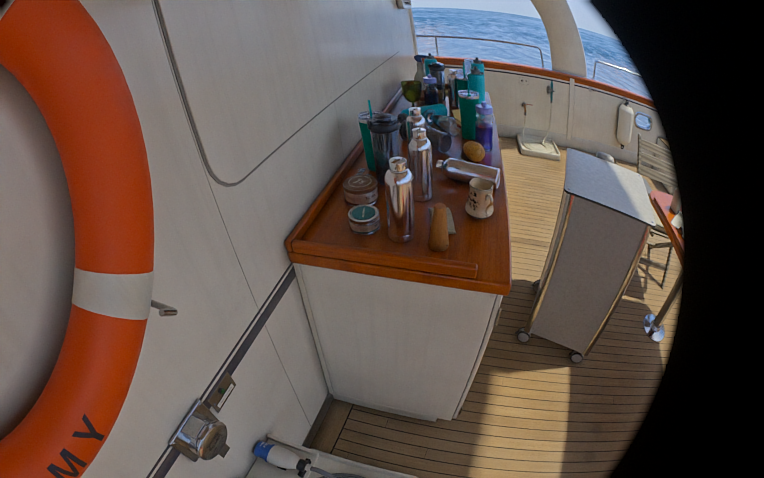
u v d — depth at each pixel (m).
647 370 0.978
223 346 0.732
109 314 0.356
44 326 0.360
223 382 0.739
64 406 0.305
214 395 0.713
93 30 0.262
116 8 0.358
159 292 0.554
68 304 0.396
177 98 0.519
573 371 1.214
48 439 0.274
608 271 0.927
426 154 0.883
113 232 0.352
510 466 1.003
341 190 1.113
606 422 0.926
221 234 0.684
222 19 0.554
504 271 0.706
